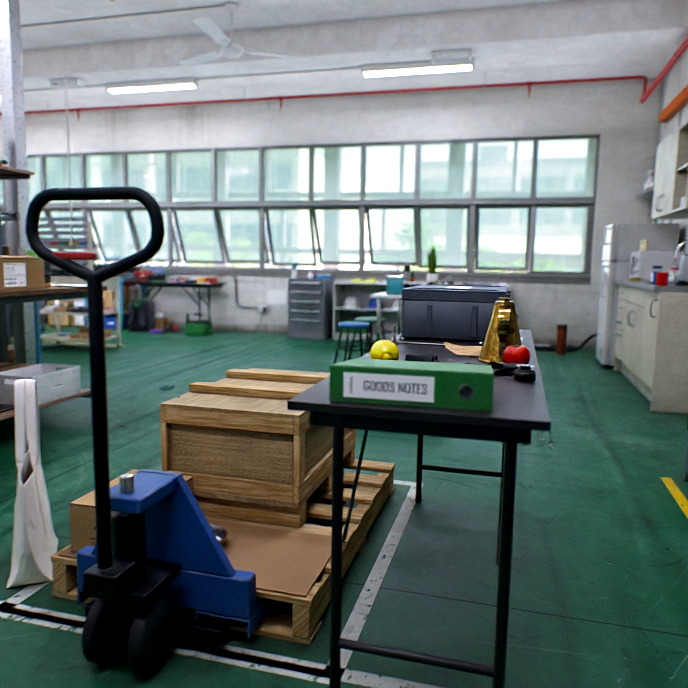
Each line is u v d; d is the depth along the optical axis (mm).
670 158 5258
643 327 4835
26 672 1551
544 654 1656
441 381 1184
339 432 1357
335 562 1396
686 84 6151
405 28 5470
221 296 8997
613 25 5032
